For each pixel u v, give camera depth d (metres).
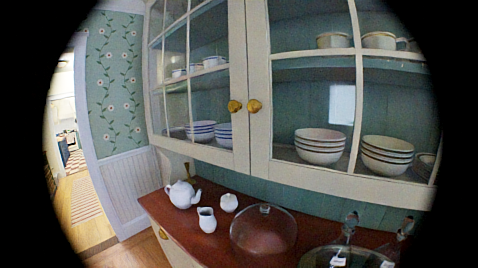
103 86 1.063
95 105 1.031
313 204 0.641
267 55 0.324
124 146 1.329
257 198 0.829
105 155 1.166
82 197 1.870
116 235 1.230
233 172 0.888
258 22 0.311
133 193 1.431
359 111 0.245
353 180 0.274
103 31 0.907
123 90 1.240
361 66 0.221
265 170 0.401
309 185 0.337
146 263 1.074
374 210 0.473
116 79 1.156
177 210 0.726
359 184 0.267
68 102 4.497
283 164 0.366
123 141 1.316
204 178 1.077
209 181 1.035
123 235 1.288
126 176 1.363
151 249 1.254
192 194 0.746
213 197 0.851
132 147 1.405
